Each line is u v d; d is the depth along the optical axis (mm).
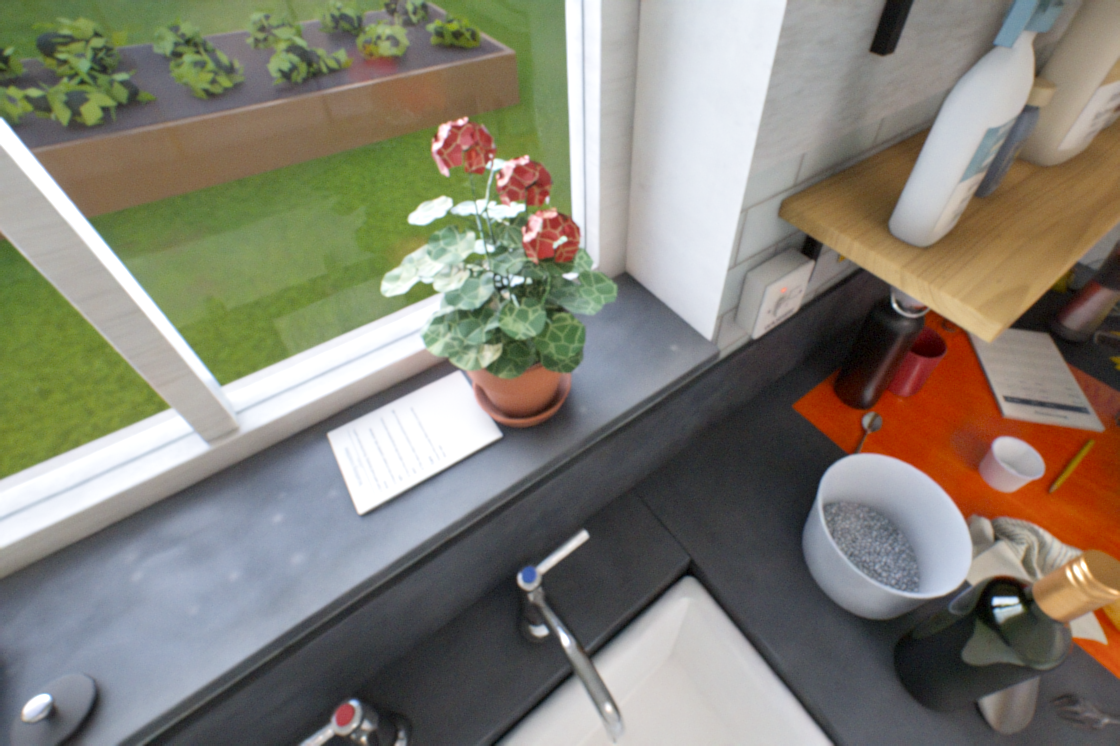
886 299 762
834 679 604
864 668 613
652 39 539
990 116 433
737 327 707
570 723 634
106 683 404
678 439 771
